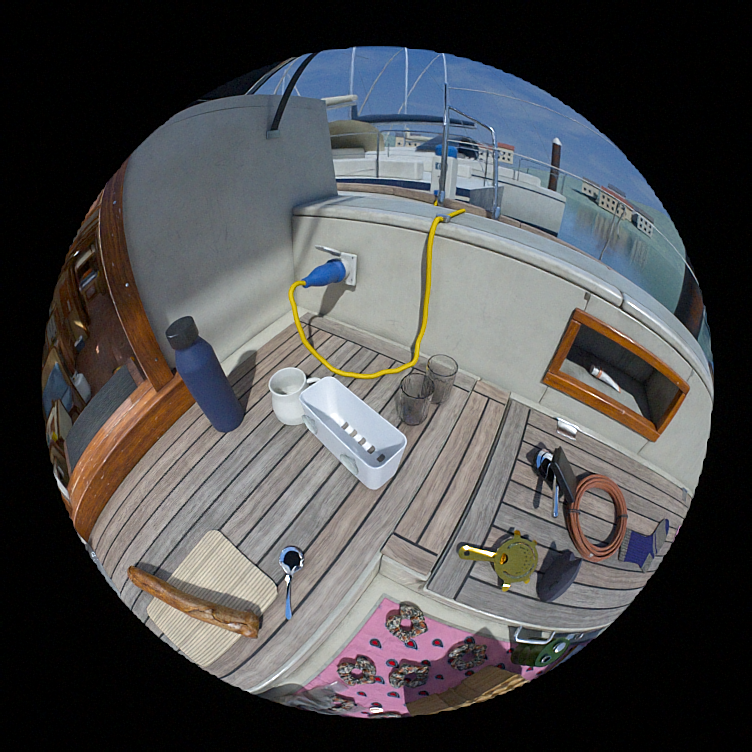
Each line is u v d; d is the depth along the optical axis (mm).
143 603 232
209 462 509
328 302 840
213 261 570
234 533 412
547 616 284
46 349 1337
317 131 584
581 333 648
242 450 536
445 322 668
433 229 517
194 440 543
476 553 390
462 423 593
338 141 4155
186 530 397
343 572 383
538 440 556
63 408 1236
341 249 701
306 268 806
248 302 737
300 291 878
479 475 518
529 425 585
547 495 465
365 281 724
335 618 331
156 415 516
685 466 363
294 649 271
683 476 373
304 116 506
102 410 491
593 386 569
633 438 496
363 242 655
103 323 3325
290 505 463
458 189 2329
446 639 536
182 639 206
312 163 656
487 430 579
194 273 537
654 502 383
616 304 397
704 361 276
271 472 507
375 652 514
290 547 404
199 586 319
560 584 292
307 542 417
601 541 368
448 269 584
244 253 643
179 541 378
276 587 349
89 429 443
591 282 412
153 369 498
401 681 412
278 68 264
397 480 505
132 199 278
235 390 650
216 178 442
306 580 368
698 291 531
